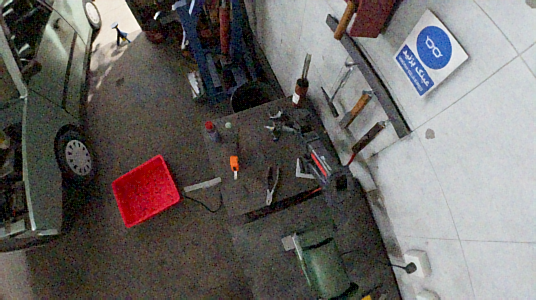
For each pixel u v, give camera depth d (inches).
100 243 63.75
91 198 69.03
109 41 94.96
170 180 65.78
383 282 29.91
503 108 9.52
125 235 65.14
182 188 70.68
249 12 66.08
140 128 77.88
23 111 42.35
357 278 30.45
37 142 43.99
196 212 68.18
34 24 57.42
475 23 9.38
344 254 31.67
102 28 99.38
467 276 14.75
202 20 96.05
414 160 20.97
